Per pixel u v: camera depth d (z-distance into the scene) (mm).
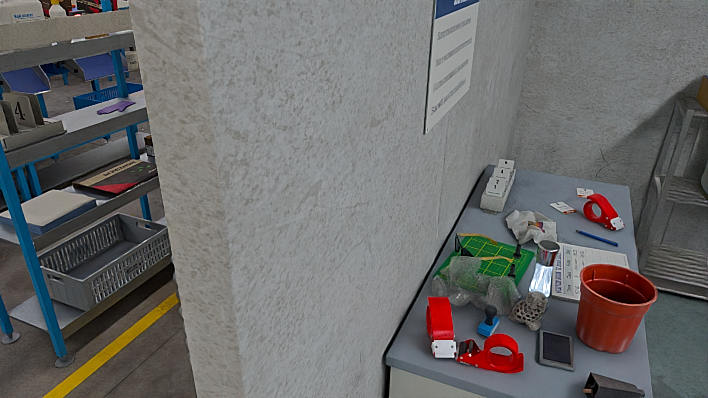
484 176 2117
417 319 1295
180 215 531
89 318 2470
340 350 911
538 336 1241
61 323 2441
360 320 987
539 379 1117
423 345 1210
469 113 1642
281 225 618
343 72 698
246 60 490
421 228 1321
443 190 1491
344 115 729
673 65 2736
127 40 2363
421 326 1271
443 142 1367
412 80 1000
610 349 1181
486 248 1599
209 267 545
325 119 674
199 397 659
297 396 768
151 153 3080
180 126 480
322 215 725
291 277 671
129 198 2558
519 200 1916
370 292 1012
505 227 1728
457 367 1147
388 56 849
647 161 2981
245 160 521
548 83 3031
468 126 1670
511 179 1968
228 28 456
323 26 620
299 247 676
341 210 788
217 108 463
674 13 2642
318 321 788
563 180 2086
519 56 2663
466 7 1283
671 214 3046
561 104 3049
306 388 795
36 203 2419
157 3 433
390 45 848
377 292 1058
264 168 557
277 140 571
